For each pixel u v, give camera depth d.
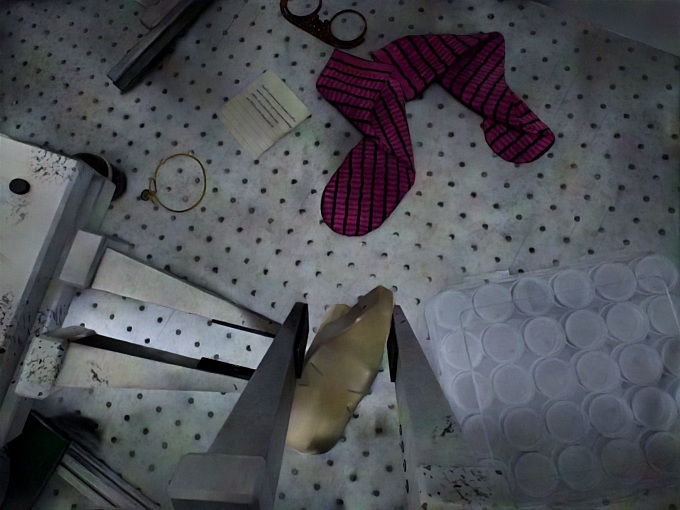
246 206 0.397
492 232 0.366
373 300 0.148
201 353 0.374
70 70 0.454
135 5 0.461
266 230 0.390
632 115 0.372
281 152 0.405
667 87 0.378
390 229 0.377
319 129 0.405
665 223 0.350
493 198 0.372
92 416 0.374
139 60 0.430
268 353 0.140
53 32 0.468
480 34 0.380
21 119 0.448
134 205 0.412
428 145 0.389
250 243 0.390
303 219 0.388
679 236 0.347
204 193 0.404
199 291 0.157
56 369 0.138
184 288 0.155
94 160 0.376
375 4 0.426
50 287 0.147
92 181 0.154
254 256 0.387
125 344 0.162
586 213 0.360
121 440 0.367
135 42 0.451
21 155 0.137
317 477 0.342
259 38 0.434
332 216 0.380
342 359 0.154
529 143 0.373
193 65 0.436
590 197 0.362
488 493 0.087
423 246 0.370
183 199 0.408
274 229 0.390
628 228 0.353
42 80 0.456
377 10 0.424
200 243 0.395
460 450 0.102
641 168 0.362
